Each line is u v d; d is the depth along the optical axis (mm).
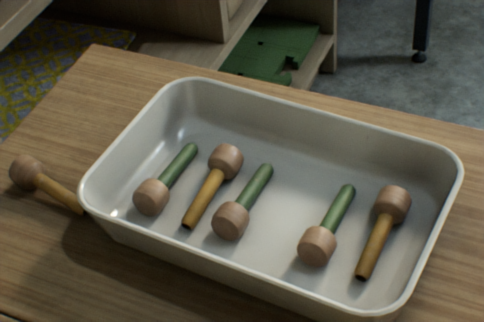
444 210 361
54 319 373
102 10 1158
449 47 1676
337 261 378
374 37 1723
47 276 392
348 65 1662
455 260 378
